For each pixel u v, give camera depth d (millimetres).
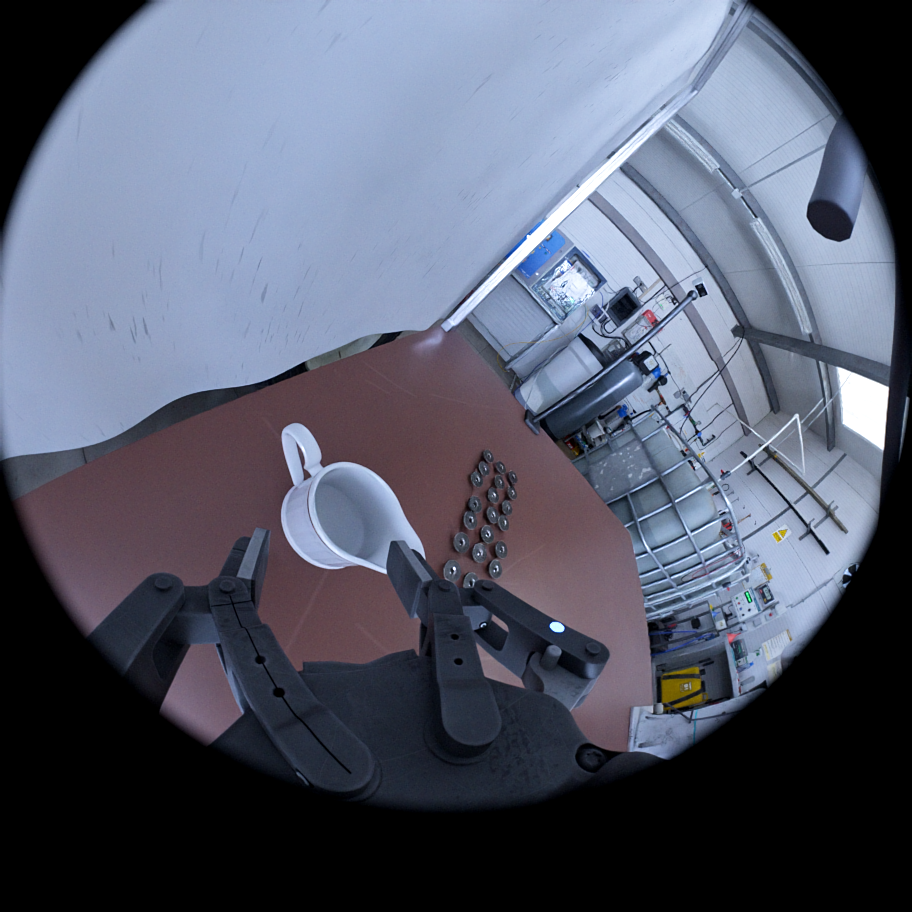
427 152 136
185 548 69
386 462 248
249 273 111
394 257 239
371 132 92
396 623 123
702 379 2115
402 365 395
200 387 141
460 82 90
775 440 1274
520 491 374
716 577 393
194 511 90
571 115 190
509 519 306
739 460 1676
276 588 95
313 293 174
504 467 381
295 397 220
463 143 151
